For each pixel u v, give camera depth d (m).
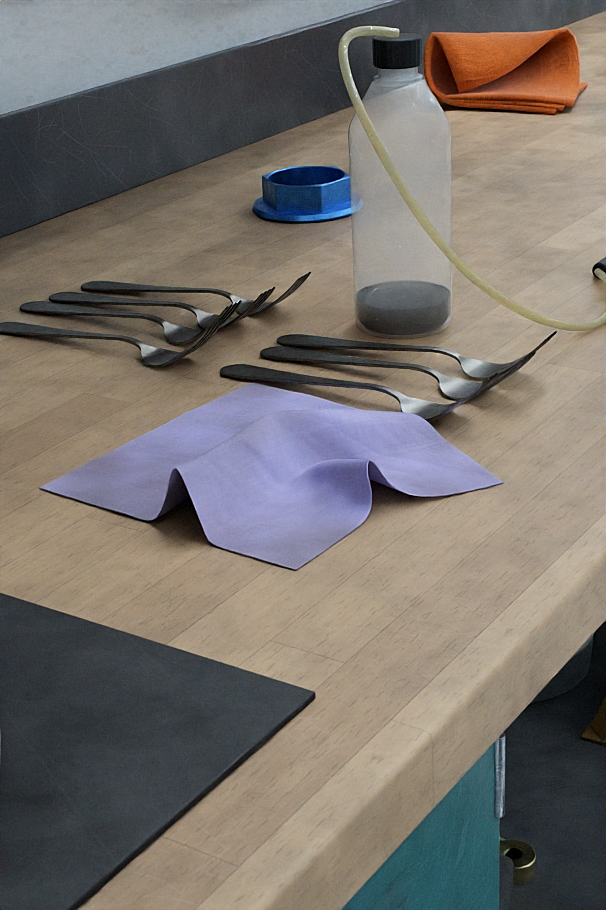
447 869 0.784
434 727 0.645
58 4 1.396
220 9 1.592
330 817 0.592
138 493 0.861
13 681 0.685
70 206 1.418
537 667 0.723
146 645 0.707
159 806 0.597
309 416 0.879
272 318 1.123
